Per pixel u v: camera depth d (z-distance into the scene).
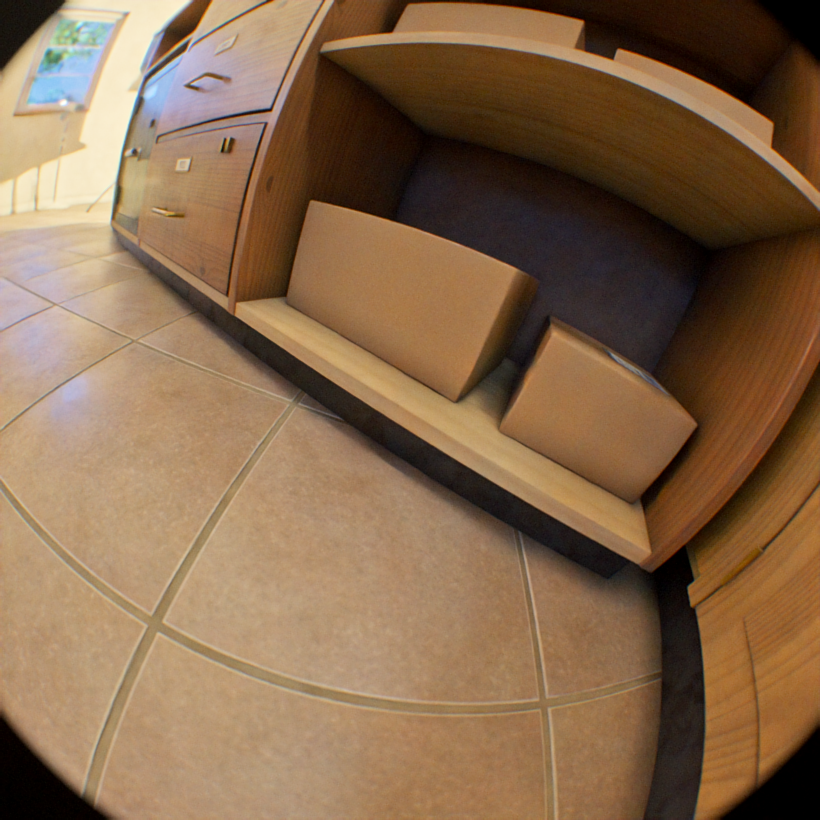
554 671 0.184
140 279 0.542
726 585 0.150
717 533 0.203
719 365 0.247
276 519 0.245
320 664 0.155
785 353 0.137
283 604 0.184
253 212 0.323
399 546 0.268
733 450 0.177
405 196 0.564
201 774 0.053
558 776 0.093
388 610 0.209
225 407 0.335
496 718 0.143
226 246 0.354
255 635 0.155
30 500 0.119
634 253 0.412
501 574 0.271
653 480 0.268
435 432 0.296
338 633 0.180
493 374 0.474
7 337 0.205
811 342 0.104
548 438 0.305
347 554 0.243
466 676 0.173
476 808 0.073
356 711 0.132
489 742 0.124
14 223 0.630
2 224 0.563
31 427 0.163
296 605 0.187
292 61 0.222
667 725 0.110
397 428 0.362
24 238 0.509
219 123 0.305
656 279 0.407
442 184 0.523
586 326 0.493
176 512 0.204
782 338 0.143
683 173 0.205
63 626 0.075
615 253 0.428
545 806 0.069
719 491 0.176
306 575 0.212
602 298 0.465
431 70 0.237
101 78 0.786
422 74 0.252
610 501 0.281
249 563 0.200
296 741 0.100
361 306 0.369
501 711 0.150
